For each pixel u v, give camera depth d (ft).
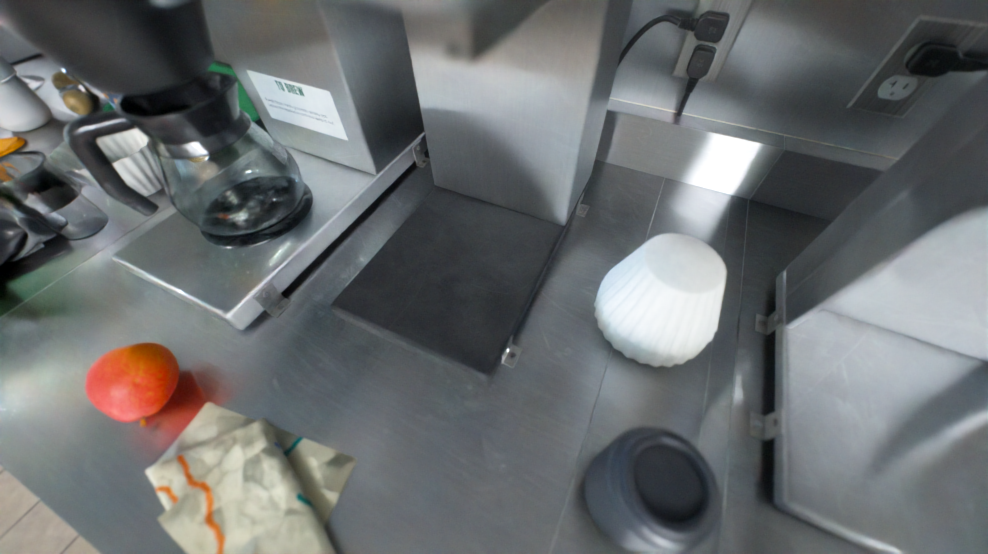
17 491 3.756
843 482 1.089
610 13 1.091
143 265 1.564
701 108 1.913
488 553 1.078
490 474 1.205
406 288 1.548
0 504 3.687
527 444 1.260
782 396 1.263
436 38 1.336
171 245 1.634
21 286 1.684
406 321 1.449
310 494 1.165
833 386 1.268
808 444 1.154
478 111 1.489
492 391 1.374
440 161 1.801
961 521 1.029
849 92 1.612
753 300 1.619
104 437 1.280
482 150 1.632
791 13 1.509
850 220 1.250
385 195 2.064
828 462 1.122
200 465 1.191
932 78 1.465
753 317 1.566
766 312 1.581
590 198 2.040
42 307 1.613
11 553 3.445
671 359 1.377
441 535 1.105
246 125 1.446
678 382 1.392
